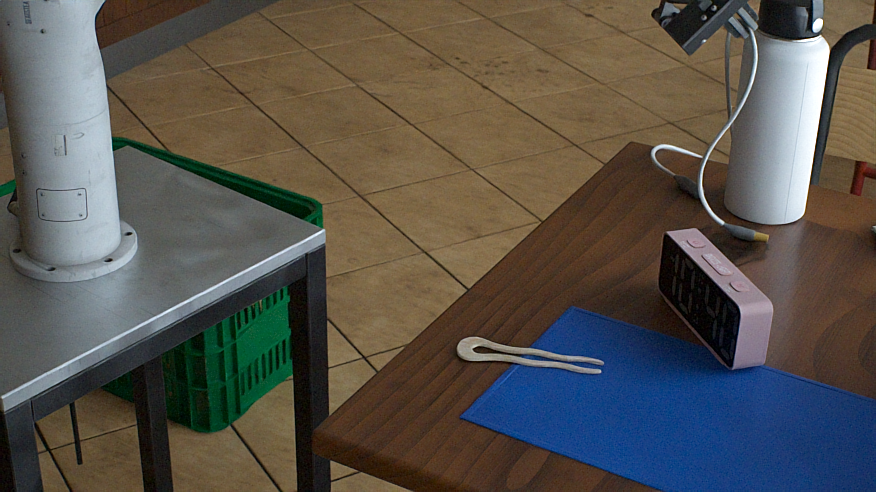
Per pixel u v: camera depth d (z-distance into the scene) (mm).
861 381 1251
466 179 3312
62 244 1326
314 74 3882
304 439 1543
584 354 1280
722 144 3520
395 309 2786
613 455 1147
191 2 4026
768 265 1437
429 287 2865
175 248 1392
